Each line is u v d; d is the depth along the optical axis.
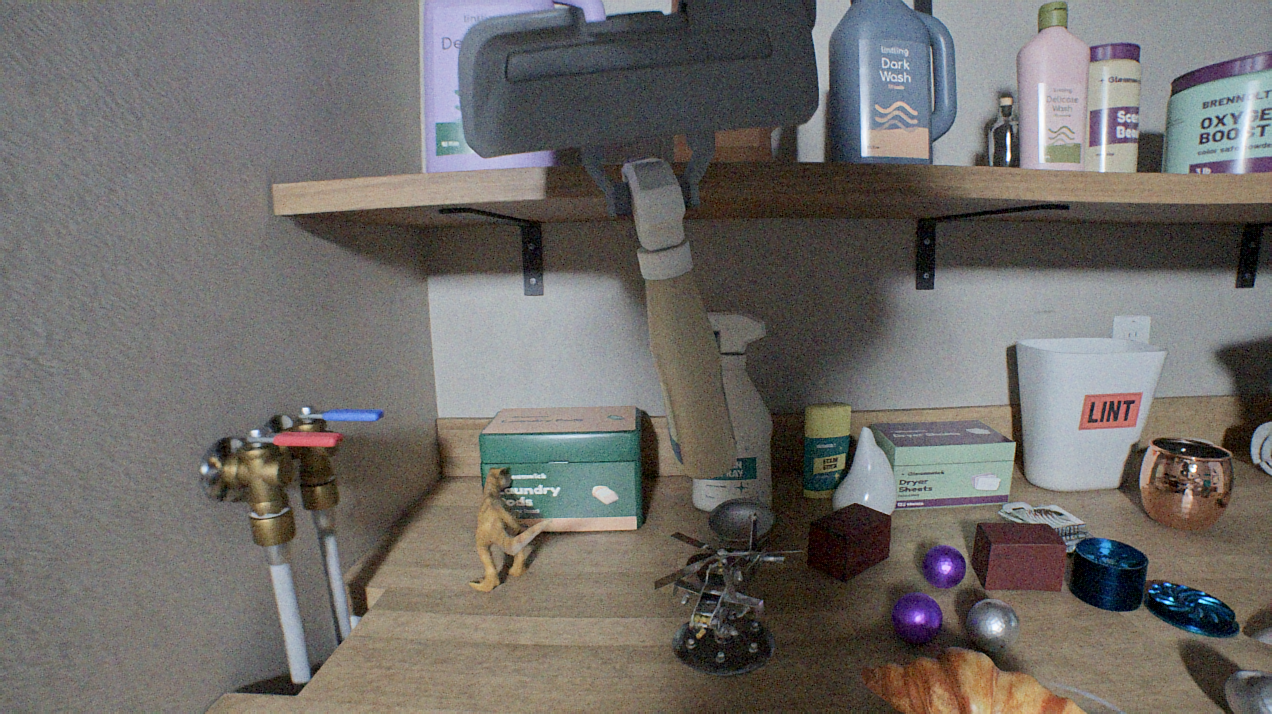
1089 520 0.661
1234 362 0.870
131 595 0.341
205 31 0.407
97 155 0.327
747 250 0.849
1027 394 0.770
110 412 0.332
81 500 0.314
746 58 0.313
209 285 0.417
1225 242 0.840
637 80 0.311
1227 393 0.879
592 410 0.781
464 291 0.860
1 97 0.283
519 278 0.857
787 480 0.854
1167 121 0.630
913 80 0.579
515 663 0.460
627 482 0.695
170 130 0.378
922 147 0.592
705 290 0.858
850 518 0.606
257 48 0.464
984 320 0.862
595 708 0.410
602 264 0.853
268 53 0.479
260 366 0.477
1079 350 0.814
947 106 0.616
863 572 0.590
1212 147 0.578
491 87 0.302
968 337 0.867
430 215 0.601
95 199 0.325
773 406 0.884
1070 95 0.551
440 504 0.782
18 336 0.286
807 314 0.863
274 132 0.492
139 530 0.349
